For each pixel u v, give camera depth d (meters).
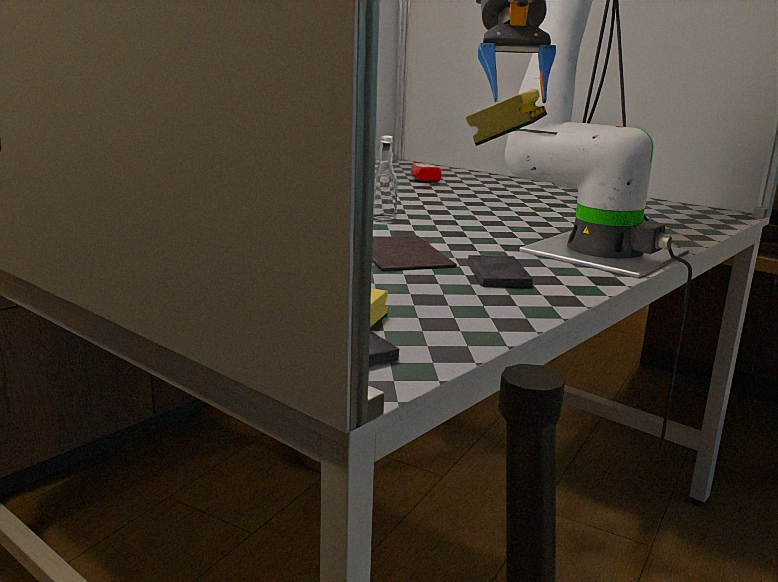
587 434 2.654
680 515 2.209
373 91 0.717
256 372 0.893
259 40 0.763
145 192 0.966
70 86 1.031
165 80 0.884
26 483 2.248
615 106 2.209
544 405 0.192
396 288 1.301
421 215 1.870
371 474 0.882
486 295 1.280
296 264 0.802
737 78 1.979
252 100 0.790
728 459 2.525
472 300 1.252
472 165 2.584
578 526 2.139
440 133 2.644
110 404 2.333
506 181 2.394
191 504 2.178
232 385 0.943
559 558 2.002
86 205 1.075
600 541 2.078
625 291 1.336
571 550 2.036
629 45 2.144
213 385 0.990
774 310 2.879
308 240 0.781
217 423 2.640
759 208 1.959
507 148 1.606
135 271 1.026
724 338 2.094
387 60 2.630
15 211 1.236
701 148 2.077
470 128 2.557
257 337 0.876
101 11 0.940
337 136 0.721
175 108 0.883
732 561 2.017
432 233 1.693
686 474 2.425
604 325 1.325
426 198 2.082
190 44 0.838
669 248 1.500
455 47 2.526
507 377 0.197
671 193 2.157
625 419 2.351
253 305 0.868
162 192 0.940
